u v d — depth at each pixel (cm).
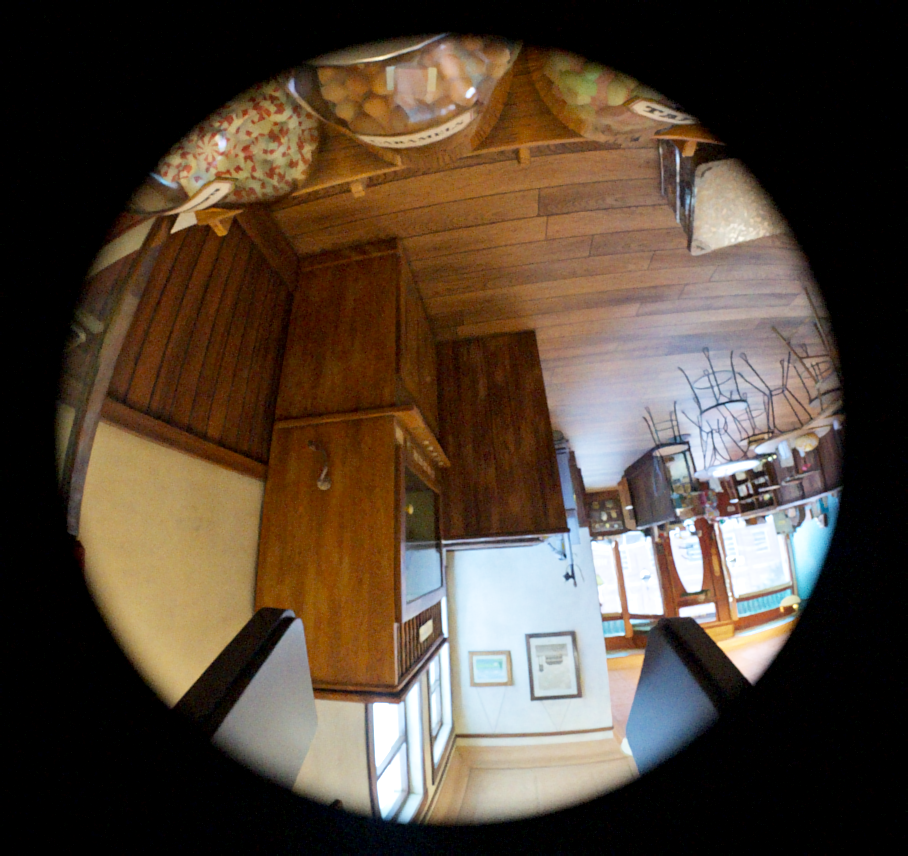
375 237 147.5
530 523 177.5
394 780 236.7
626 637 787.0
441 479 193.3
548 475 184.6
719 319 209.9
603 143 110.8
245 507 108.1
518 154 29.5
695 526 779.8
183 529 83.1
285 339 140.6
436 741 324.6
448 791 290.1
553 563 434.1
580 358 251.9
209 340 98.7
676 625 5.4
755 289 181.3
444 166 119.3
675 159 98.5
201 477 91.6
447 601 422.2
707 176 87.4
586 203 135.1
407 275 154.4
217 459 95.9
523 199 133.4
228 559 97.4
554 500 179.6
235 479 105.1
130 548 67.2
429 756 266.5
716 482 326.4
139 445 73.3
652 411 357.3
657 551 775.2
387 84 20.4
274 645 5.1
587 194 131.1
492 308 196.4
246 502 108.8
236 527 102.8
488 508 183.6
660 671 5.2
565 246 156.7
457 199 132.6
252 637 5.1
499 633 415.4
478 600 433.0
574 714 368.6
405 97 20.5
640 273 173.1
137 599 66.1
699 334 226.1
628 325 215.9
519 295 187.3
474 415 203.7
